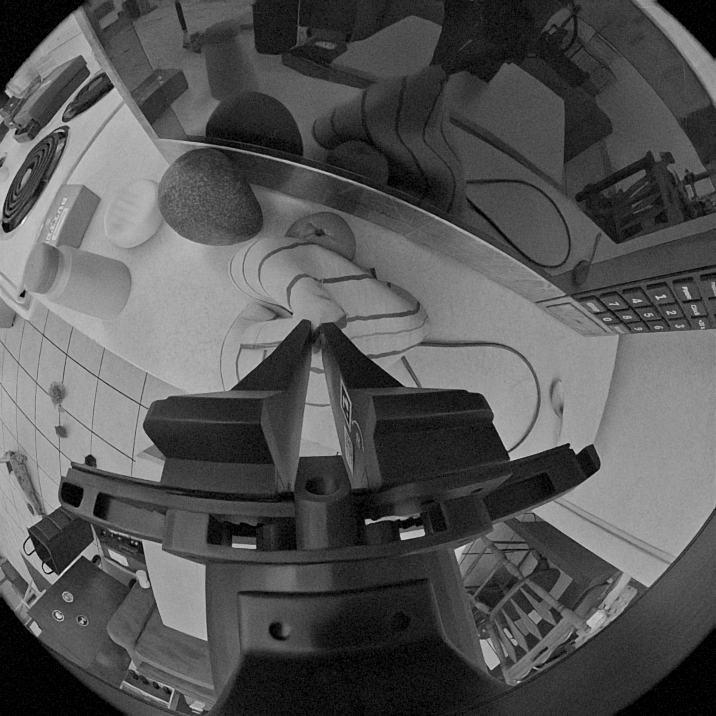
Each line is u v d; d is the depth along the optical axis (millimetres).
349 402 74
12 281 145
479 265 229
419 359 245
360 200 194
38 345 796
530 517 1326
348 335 165
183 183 135
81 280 129
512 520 1180
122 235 167
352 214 220
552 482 65
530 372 269
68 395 855
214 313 214
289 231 189
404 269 245
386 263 242
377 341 200
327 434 229
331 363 96
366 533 51
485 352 258
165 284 204
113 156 183
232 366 166
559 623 477
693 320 114
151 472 232
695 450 160
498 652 578
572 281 182
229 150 158
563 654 471
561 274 181
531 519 1328
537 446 271
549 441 275
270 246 153
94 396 901
